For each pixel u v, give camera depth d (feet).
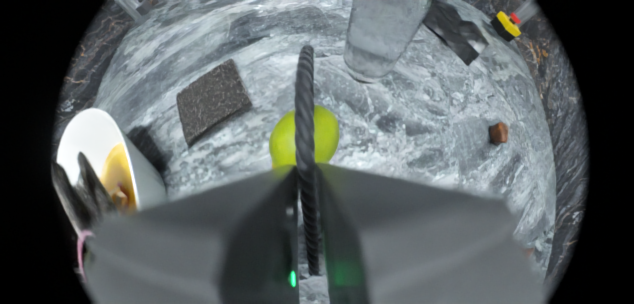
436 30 0.640
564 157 0.506
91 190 0.207
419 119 0.586
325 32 0.635
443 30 0.624
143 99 0.577
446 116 0.594
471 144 0.582
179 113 0.518
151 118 0.562
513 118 0.622
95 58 0.475
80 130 0.245
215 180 0.535
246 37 0.626
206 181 0.534
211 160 0.545
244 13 0.656
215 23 0.647
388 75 0.610
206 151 0.549
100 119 0.286
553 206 0.550
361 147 0.564
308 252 0.445
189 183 0.530
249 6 0.666
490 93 0.633
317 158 0.379
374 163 0.558
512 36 0.682
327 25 0.643
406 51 0.636
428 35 0.666
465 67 0.647
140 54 0.627
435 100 0.603
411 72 0.618
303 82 0.277
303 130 0.271
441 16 0.639
